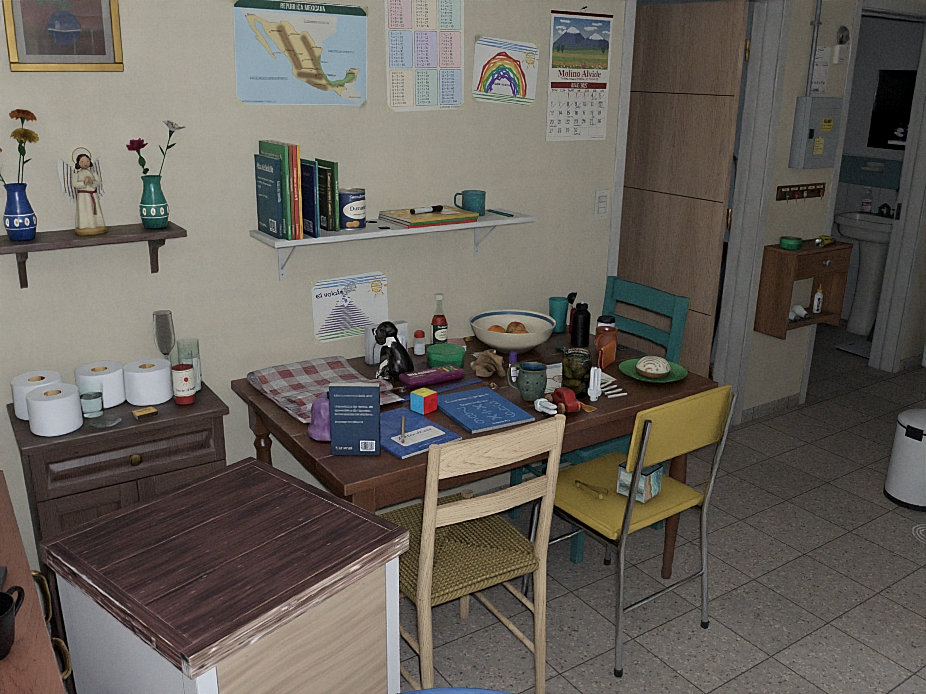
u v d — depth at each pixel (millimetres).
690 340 4291
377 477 2015
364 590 1637
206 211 2442
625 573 2946
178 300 2467
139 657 1464
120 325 2390
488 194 2993
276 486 1851
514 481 3247
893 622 2684
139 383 2251
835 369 5076
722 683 2406
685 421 2332
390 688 1777
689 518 3323
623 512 2447
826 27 3809
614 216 3354
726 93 3861
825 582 2902
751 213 3916
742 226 3971
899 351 4993
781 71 3694
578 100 3101
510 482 3271
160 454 2224
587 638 2598
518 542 2294
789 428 4200
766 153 3803
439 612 2714
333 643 1596
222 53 2345
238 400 2662
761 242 3938
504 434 1962
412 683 2182
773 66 3688
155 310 2436
